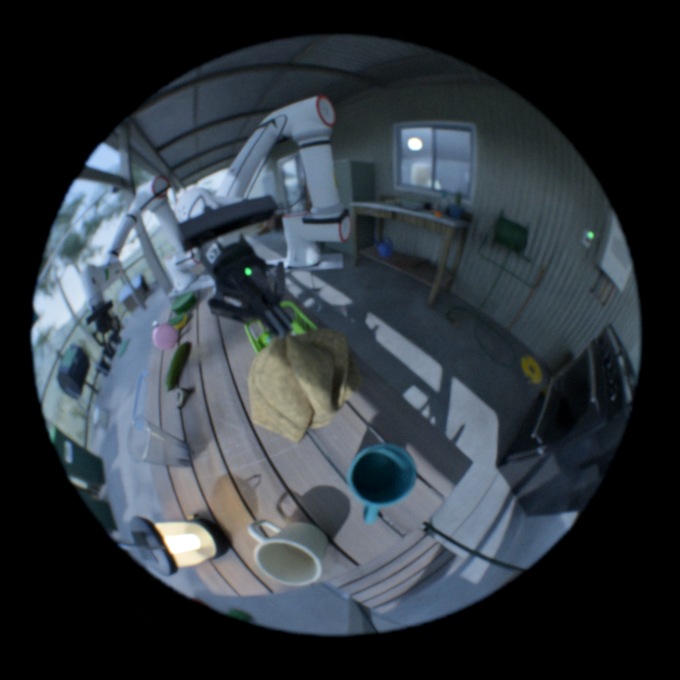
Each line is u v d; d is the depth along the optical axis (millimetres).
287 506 180
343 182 1624
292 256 646
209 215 119
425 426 263
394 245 2139
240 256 197
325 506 183
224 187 254
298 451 251
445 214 1188
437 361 1169
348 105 881
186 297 591
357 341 1359
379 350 1285
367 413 294
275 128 221
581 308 412
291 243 608
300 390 263
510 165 412
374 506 132
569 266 430
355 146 1437
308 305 1718
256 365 301
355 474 215
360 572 149
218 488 185
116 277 242
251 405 290
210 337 459
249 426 281
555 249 504
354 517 166
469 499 476
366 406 304
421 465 215
